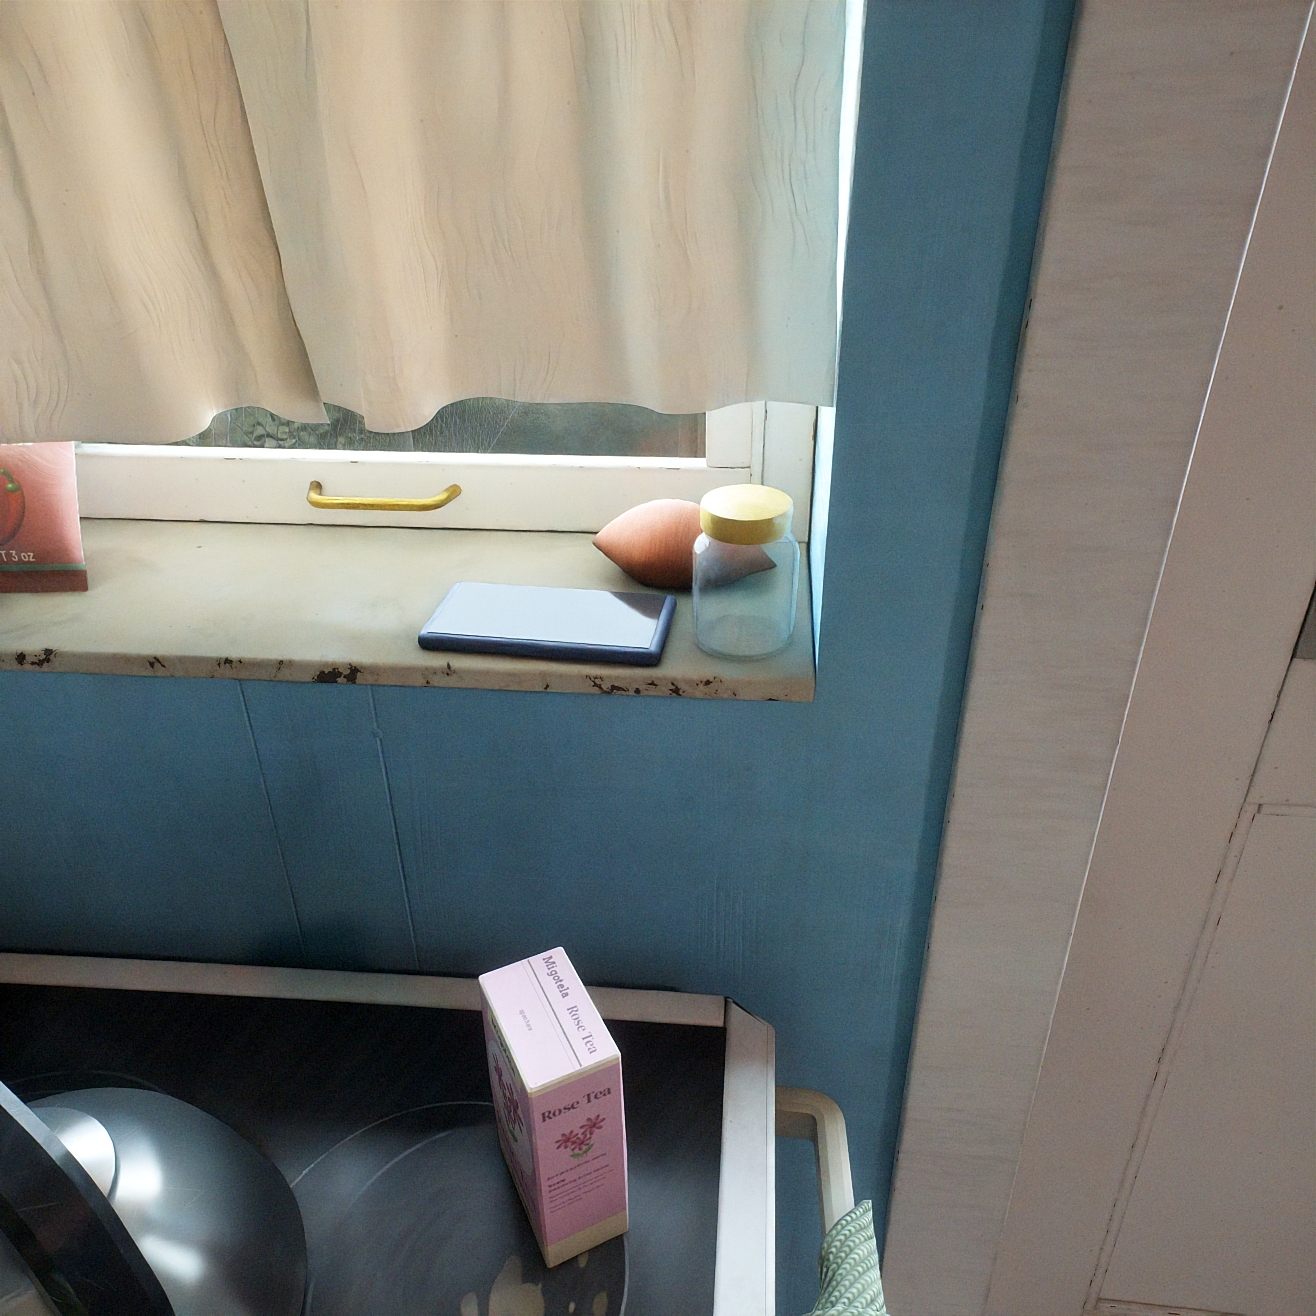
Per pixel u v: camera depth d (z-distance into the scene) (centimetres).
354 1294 54.9
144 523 79.2
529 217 53.2
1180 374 49.6
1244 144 44.8
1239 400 68.5
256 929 76.0
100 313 55.1
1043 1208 110.9
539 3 48.7
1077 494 52.9
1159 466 51.8
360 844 71.0
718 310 54.1
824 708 62.0
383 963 76.5
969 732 60.5
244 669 63.0
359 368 52.9
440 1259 56.3
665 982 74.7
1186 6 42.7
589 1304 54.2
